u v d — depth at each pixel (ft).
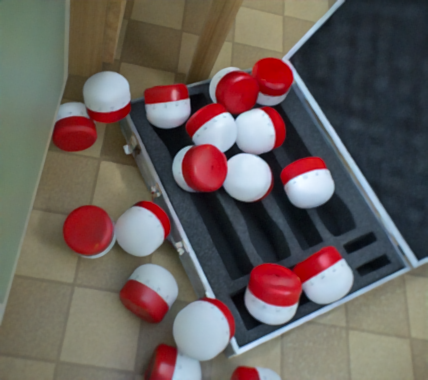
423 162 2.490
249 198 2.418
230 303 2.272
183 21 3.266
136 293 2.182
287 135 2.889
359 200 2.658
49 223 2.476
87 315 2.308
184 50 3.154
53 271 2.372
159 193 2.474
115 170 2.677
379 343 2.506
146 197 2.638
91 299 2.345
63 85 2.495
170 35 3.190
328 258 2.241
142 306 2.169
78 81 2.896
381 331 2.538
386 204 2.639
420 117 2.462
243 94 2.635
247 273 2.461
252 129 2.504
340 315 2.536
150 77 3.006
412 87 2.497
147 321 2.280
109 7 2.436
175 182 2.504
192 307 2.110
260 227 2.646
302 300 2.502
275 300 2.134
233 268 2.512
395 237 2.809
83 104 2.609
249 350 2.372
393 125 2.576
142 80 2.985
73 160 2.658
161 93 2.488
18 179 1.691
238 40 3.279
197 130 2.483
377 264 2.628
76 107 2.561
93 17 2.504
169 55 3.112
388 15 2.538
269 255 2.581
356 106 2.713
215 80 2.673
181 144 2.771
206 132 2.458
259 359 2.361
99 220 2.295
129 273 2.435
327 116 2.875
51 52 1.859
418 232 2.546
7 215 1.619
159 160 2.546
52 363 2.188
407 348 2.522
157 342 2.311
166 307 2.221
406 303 2.635
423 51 2.423
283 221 2.517
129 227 2.308
